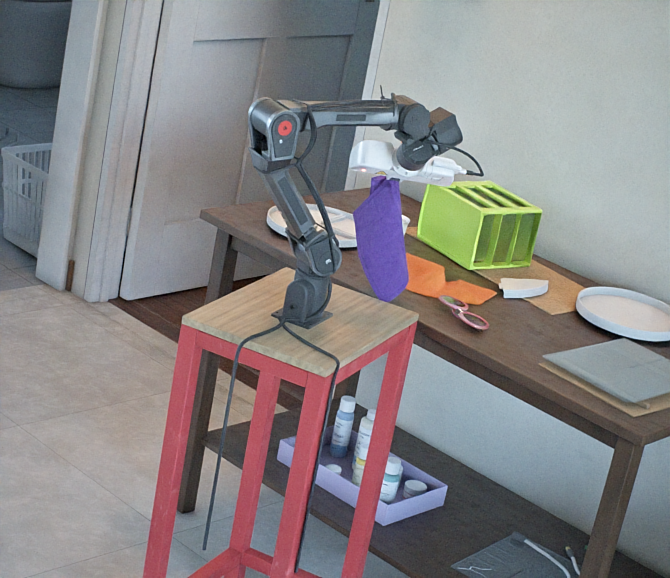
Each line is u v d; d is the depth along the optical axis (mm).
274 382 3341
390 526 3563
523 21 3713
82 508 3793
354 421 4037
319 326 3030
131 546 3675
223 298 3074
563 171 3695
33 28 6969
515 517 3707
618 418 2946
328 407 2892
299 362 2872
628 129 3557
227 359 4759
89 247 4932
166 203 4984
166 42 4737
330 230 2965
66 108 4866
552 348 3214
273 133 2833
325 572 3726
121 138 4813
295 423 3966
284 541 2977
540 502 3866
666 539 3627
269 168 2871
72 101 4841
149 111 4828
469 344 3154
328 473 3656
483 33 3798
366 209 3276
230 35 4914
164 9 4724
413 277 3441
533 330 3289
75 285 5005
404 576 3772
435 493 3660
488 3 3775
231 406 4466
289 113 2835
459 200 3566
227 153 5117
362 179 4125
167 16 4720
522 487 3898
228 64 4974
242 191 5212
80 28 4772
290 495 2947
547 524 3701
